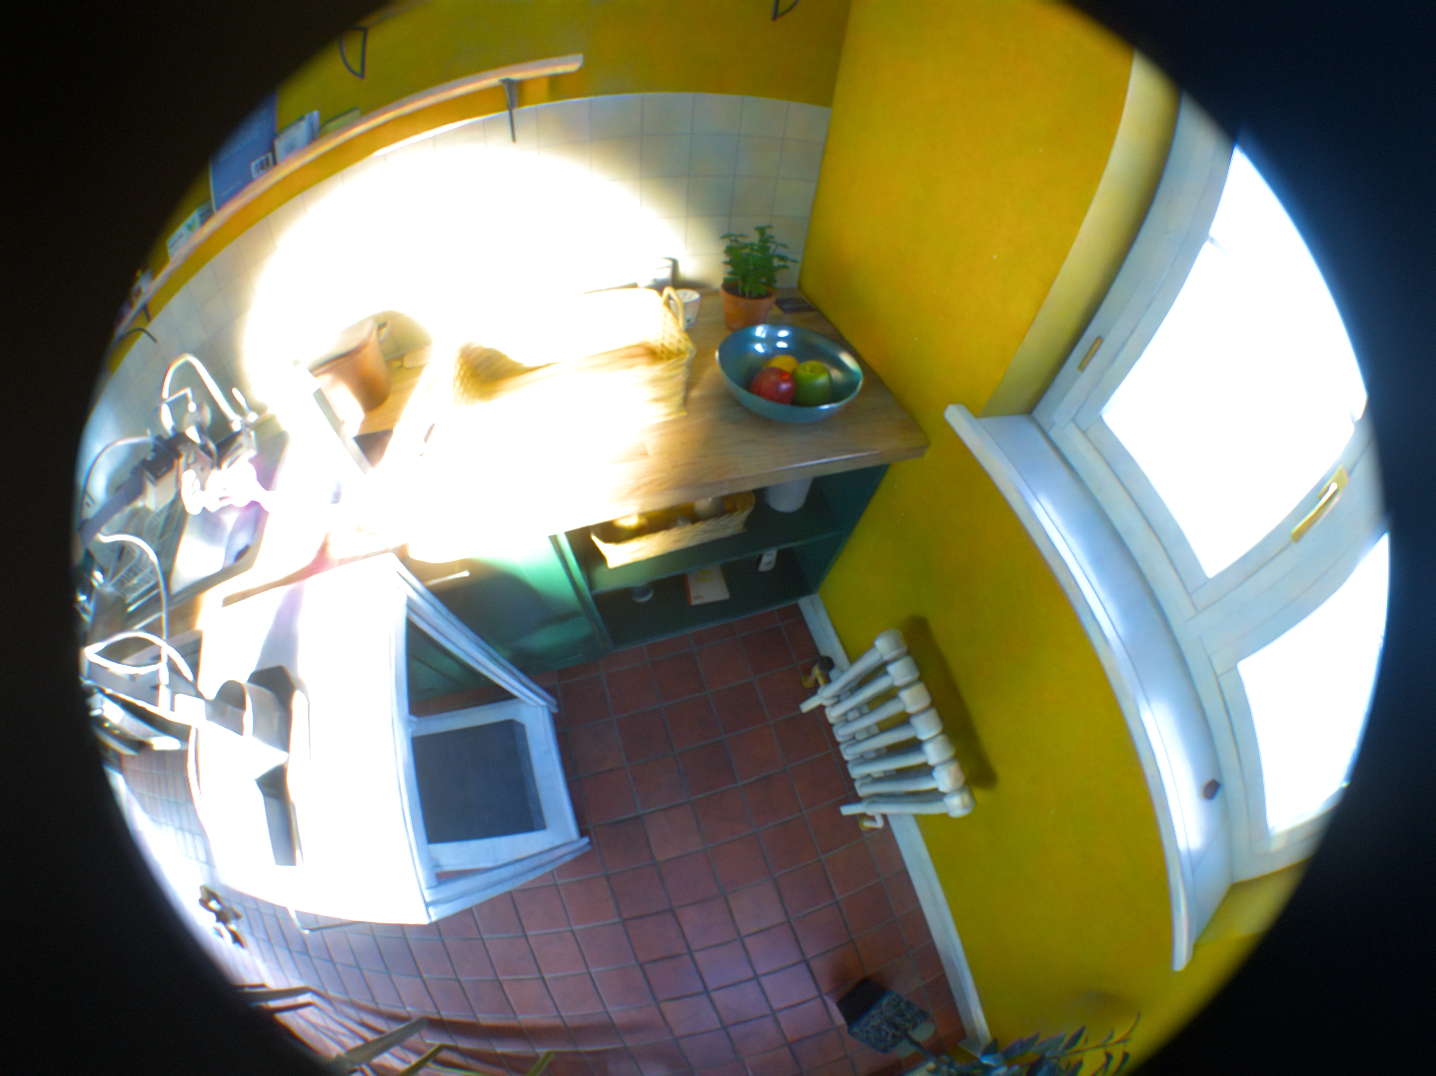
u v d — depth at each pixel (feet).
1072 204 1.033
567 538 2.551
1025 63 0.675
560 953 2.973
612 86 1.567
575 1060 2.225
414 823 1.217
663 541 3.211
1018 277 1.491
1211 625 1.249
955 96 1.161
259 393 2.080
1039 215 1.215
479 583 2.459
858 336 2.836
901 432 2.484
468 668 3.435
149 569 1.312
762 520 3.632
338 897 0.887
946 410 2.138
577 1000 2.697
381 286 2.091
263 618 1.394
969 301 1.829
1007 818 2.312
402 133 1.253
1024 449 2.000
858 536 3.613
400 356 2.589
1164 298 1.100
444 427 2.218
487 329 2.151
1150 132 0.504
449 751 3.198
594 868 3.507
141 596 1.246
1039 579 1.914
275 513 1.812
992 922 2.414
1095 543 1.727
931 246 1.899
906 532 2.959
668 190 2.355
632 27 1.182
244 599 1.513
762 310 2.670
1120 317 1.375
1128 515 1.688
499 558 2.328
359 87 0.718
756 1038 2.613
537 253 2.449
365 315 2.197
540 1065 1.915
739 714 4.458
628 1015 2.677
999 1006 2.106
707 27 1.282
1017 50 0.637
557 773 3.565
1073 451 1.974
